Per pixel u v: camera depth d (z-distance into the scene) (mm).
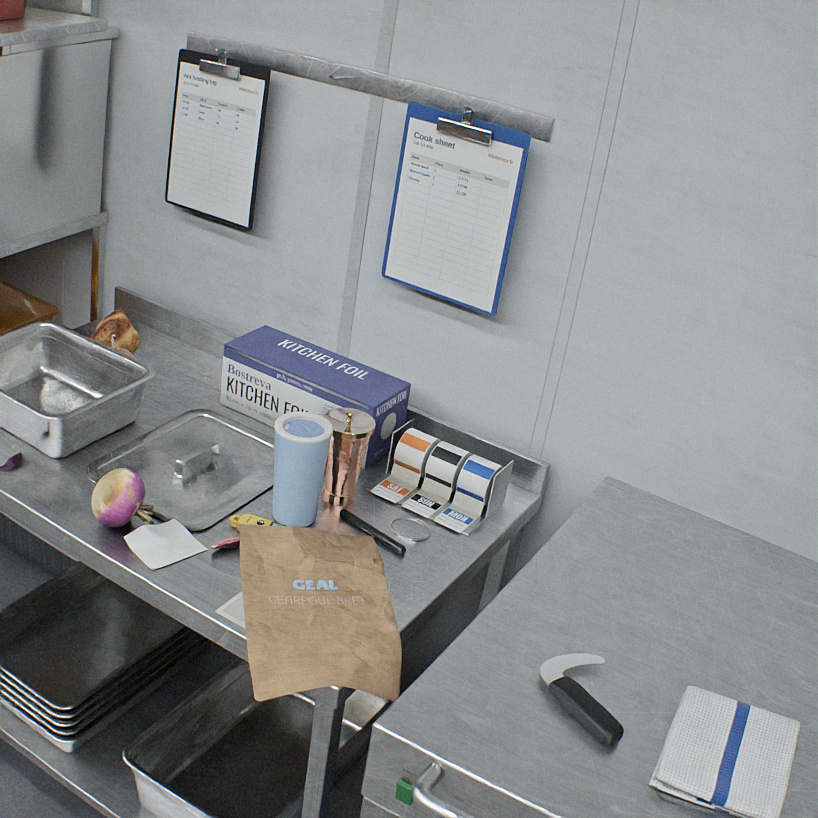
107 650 2159
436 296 1873
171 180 2035
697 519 1674
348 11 1758
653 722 1240
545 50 1606
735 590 1511
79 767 1976
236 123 1909
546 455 1870
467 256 1758
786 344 1572
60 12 2034
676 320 1656
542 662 1316
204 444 1788
